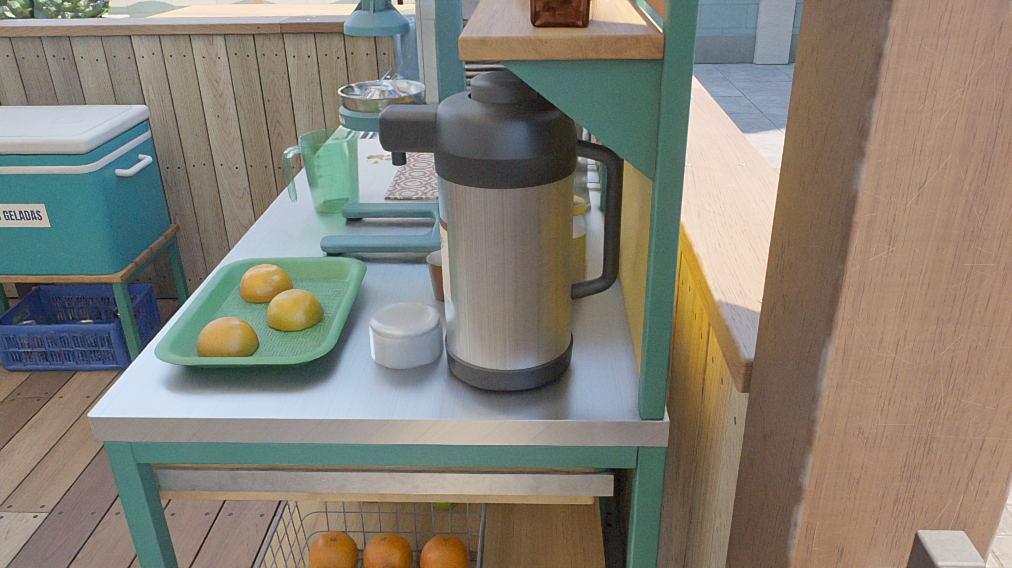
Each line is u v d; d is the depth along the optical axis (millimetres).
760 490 621
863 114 424
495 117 738
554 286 826
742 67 6809
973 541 543
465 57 661
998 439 505
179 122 2699
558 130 758
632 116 687
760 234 886
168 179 2791
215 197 2815
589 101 683
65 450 2185
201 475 904
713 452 845
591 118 690
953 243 448
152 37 2577
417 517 1350
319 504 1383
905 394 493
